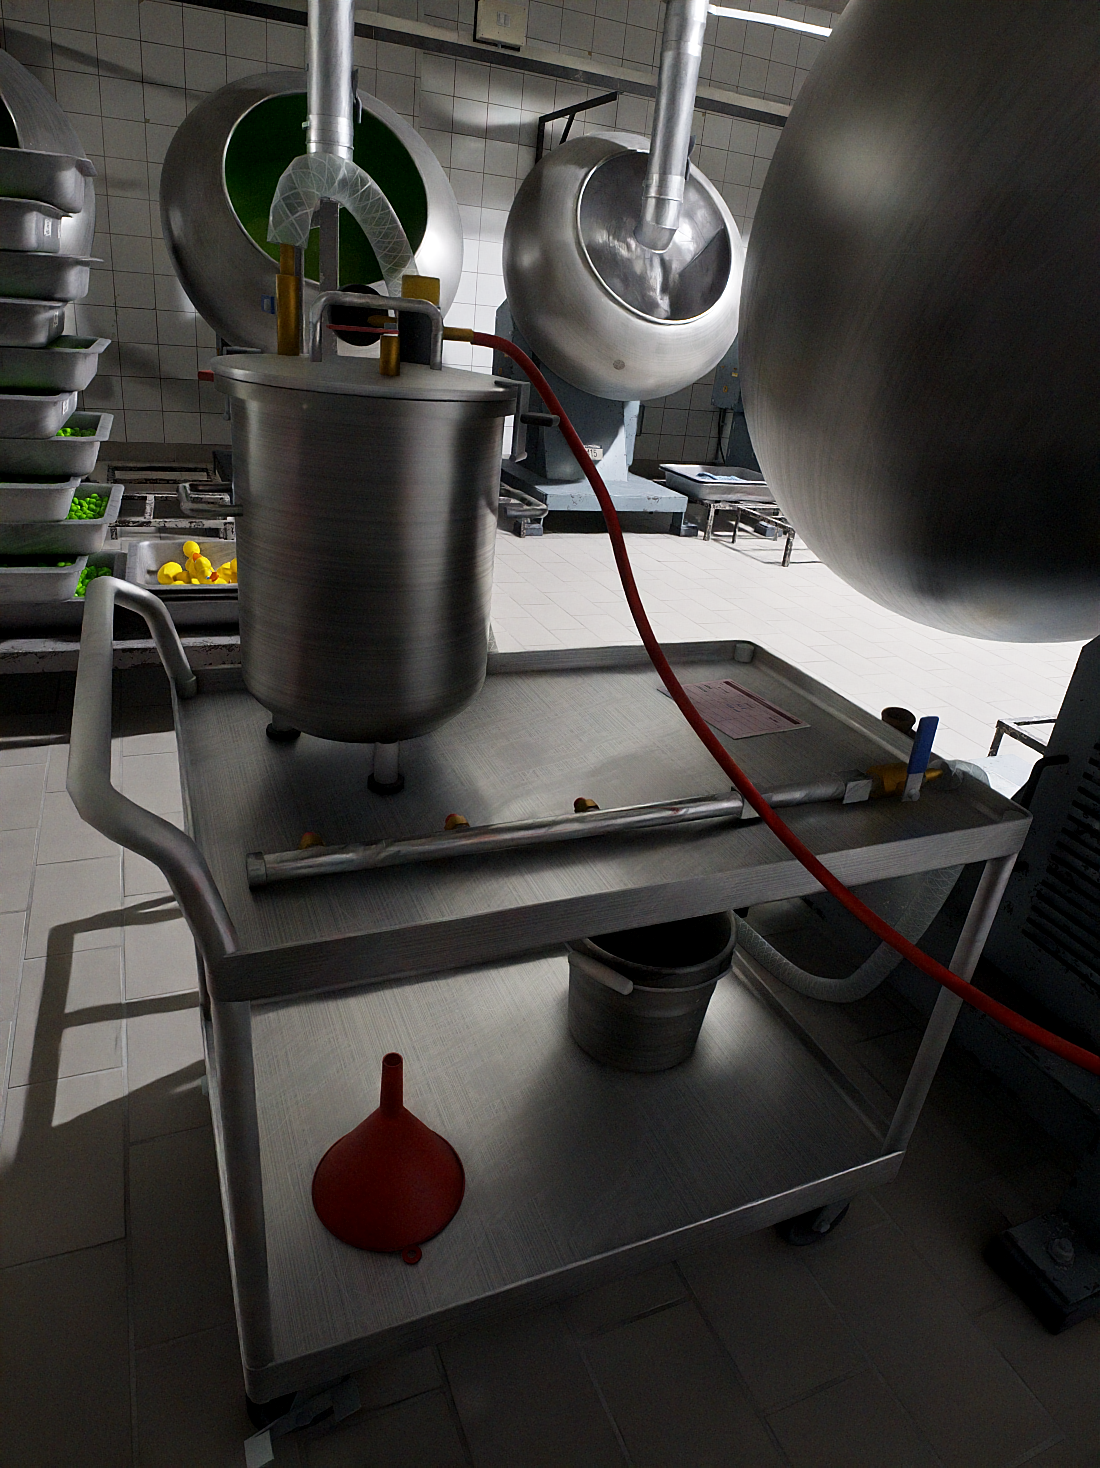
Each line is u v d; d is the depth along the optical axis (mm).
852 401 1113
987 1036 1247
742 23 5365
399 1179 921
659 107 3738
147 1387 911
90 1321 964
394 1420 909
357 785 845
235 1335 968
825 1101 1149
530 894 718
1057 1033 1228
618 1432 921
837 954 1686
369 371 700
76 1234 1051
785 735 1047
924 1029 1522
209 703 972
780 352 1177
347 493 699
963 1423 955
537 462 4811
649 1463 896
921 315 994
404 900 694
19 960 1454
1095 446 1019
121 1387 908
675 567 4169
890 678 3097
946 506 1145
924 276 972
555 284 3882
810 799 877
